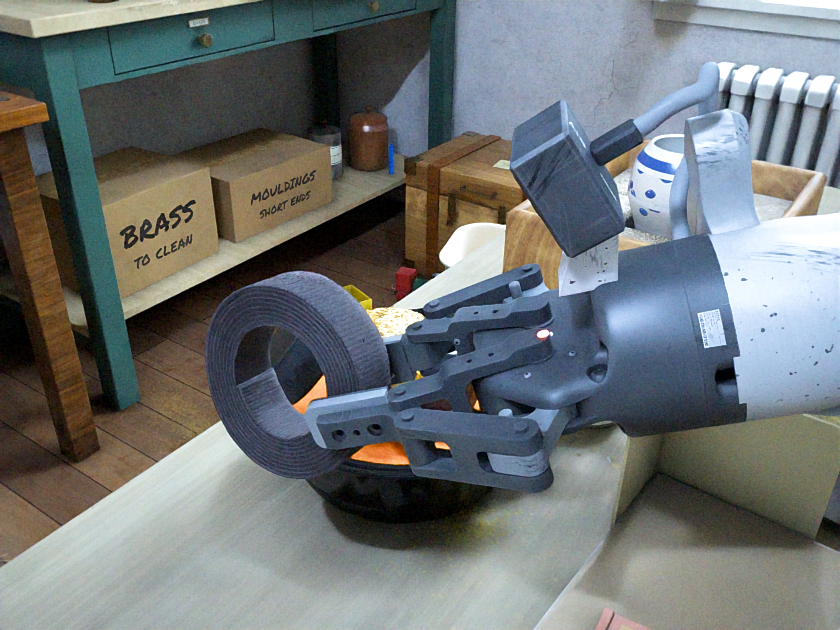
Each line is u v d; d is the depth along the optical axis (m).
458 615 0.418
